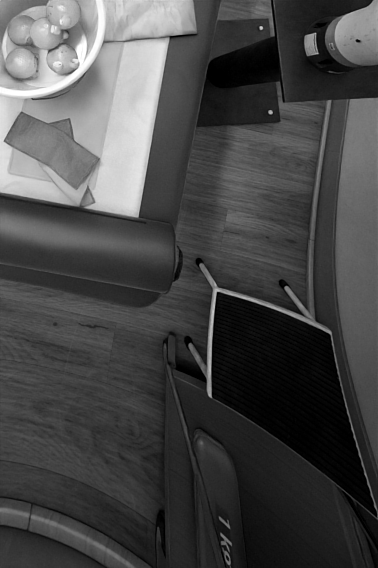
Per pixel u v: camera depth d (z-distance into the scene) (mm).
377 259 1269
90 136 797
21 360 1397
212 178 1517
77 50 815
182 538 1288
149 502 1391
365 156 1353
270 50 1025
